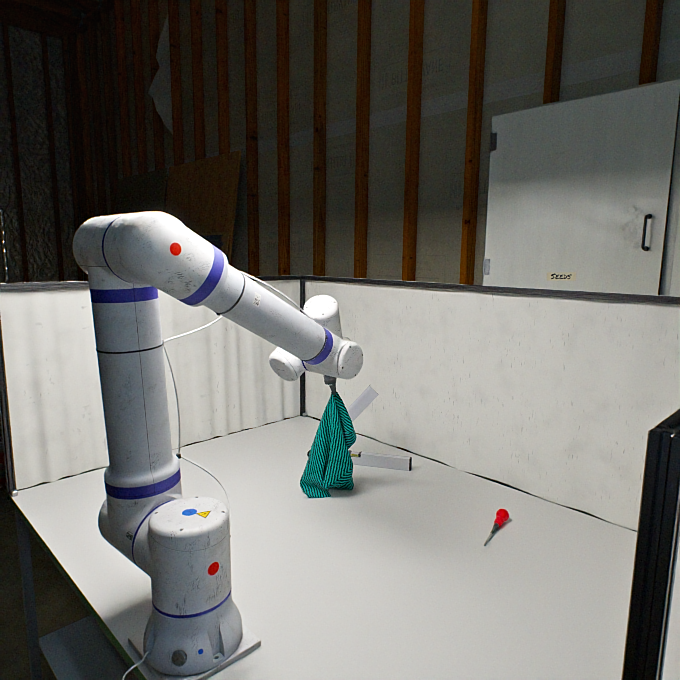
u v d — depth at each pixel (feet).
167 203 16.552
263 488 6.008
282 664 3.443
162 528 3.253
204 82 15.237
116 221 3.168
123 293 3.344
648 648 1.119
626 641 1.151
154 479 3.589
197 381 7.331
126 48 18.656
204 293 3.274
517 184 6.091
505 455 6.166
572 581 4.353
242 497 5.782
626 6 7.311
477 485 6.145
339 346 4.305
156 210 17.147
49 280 22.708
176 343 7.039
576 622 3.866
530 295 5.721
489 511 5.526
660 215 5.082
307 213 12.579
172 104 16.125
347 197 11.567
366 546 4.841
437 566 4.542
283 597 4.112
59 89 22.054
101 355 3.450
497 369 6.118
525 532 5.115
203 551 3.263
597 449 5.377
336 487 5.992
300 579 4.341
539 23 8.191
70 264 23.214
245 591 4.180
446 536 5.027
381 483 6.172
